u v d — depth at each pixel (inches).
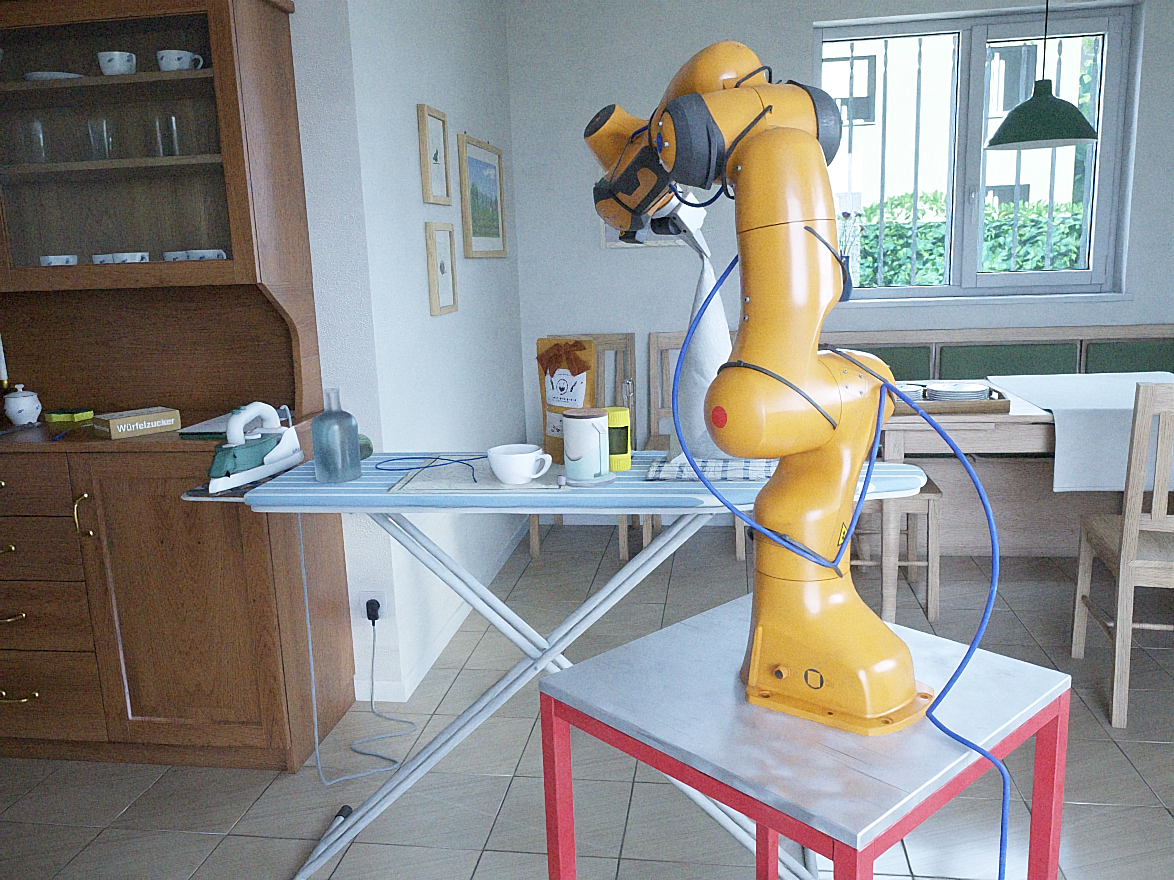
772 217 39.81
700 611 135.56
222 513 90.76
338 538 107.25
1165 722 100.20
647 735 40.45
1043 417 114.31
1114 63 156.24
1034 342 161.42
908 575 143.50
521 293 174.33
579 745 99.97
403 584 111.96
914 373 163.90
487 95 152.36
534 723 105.24
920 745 38.53
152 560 92.89
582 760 96.99
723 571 151.93
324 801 91.33
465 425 138.55
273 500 67.00
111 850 84.87
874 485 64.68
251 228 89.85
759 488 63.90
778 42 159.40
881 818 33.82
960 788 37.89
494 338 155.91
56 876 81.51
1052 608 131.93
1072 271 163.52
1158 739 96.91
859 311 166.15
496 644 126.71
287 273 97.00
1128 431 111.79
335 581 106.37
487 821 87.14
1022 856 79.41
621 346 170.66
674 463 70.55
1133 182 155.70
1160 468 93.84
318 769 91.71
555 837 46.90
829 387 40.35
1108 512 149.23
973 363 162.13
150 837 86.59
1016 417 114.77
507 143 165.92
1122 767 92.05
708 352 68.32
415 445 116.53
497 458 66.61
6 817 90.69
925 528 153.96
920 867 78.50
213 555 91.79
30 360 109.35
